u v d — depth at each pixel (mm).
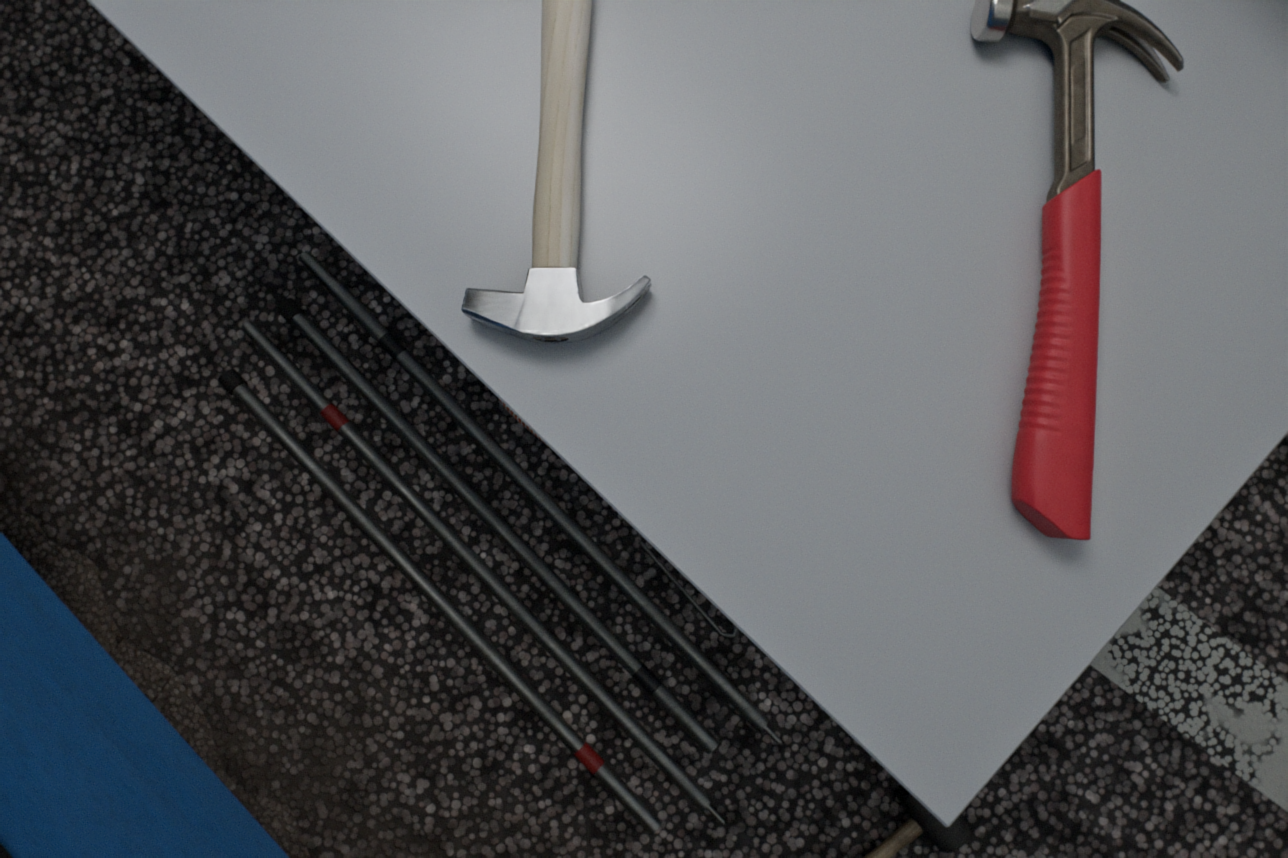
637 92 520
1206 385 494
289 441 1255
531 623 1221
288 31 526
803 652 476
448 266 507
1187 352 497
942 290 503
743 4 527
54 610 782
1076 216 479
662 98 519
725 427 493
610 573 1229
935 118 517
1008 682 474
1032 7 495
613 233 508
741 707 1204
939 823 1149
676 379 497
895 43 523
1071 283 474
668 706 1204
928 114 517
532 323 476
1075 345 469
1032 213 508
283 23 527
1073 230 478
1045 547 483
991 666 475
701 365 498
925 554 483
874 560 483
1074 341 469
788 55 522
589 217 510
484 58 523
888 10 526
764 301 503
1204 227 507
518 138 517
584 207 511
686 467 490
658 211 510
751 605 480
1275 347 497
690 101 519
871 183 512
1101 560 482
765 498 488
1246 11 524
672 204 511
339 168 515
